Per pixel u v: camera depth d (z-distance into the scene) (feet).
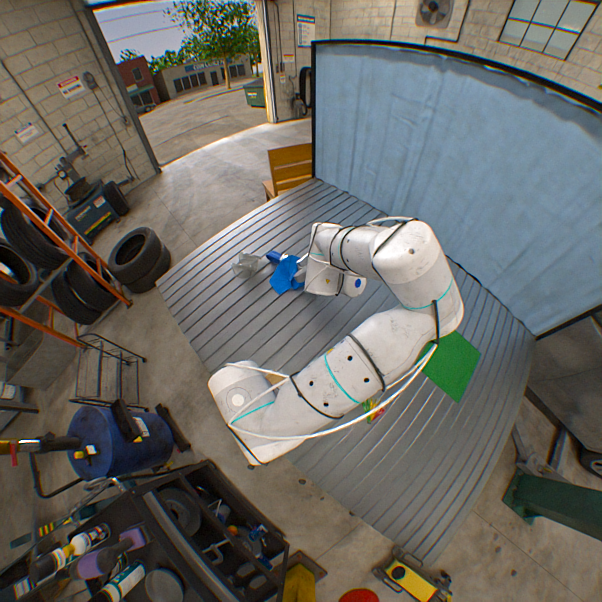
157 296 5.969
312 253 2.037
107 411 2.325
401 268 0.783
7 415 2.851
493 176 1.907
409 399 2.332
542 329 2.331
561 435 2.767
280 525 2.936
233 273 3.384
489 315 2.858
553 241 1.635
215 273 3.401
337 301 3.077
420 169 2.788
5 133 2.989
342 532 2.792
